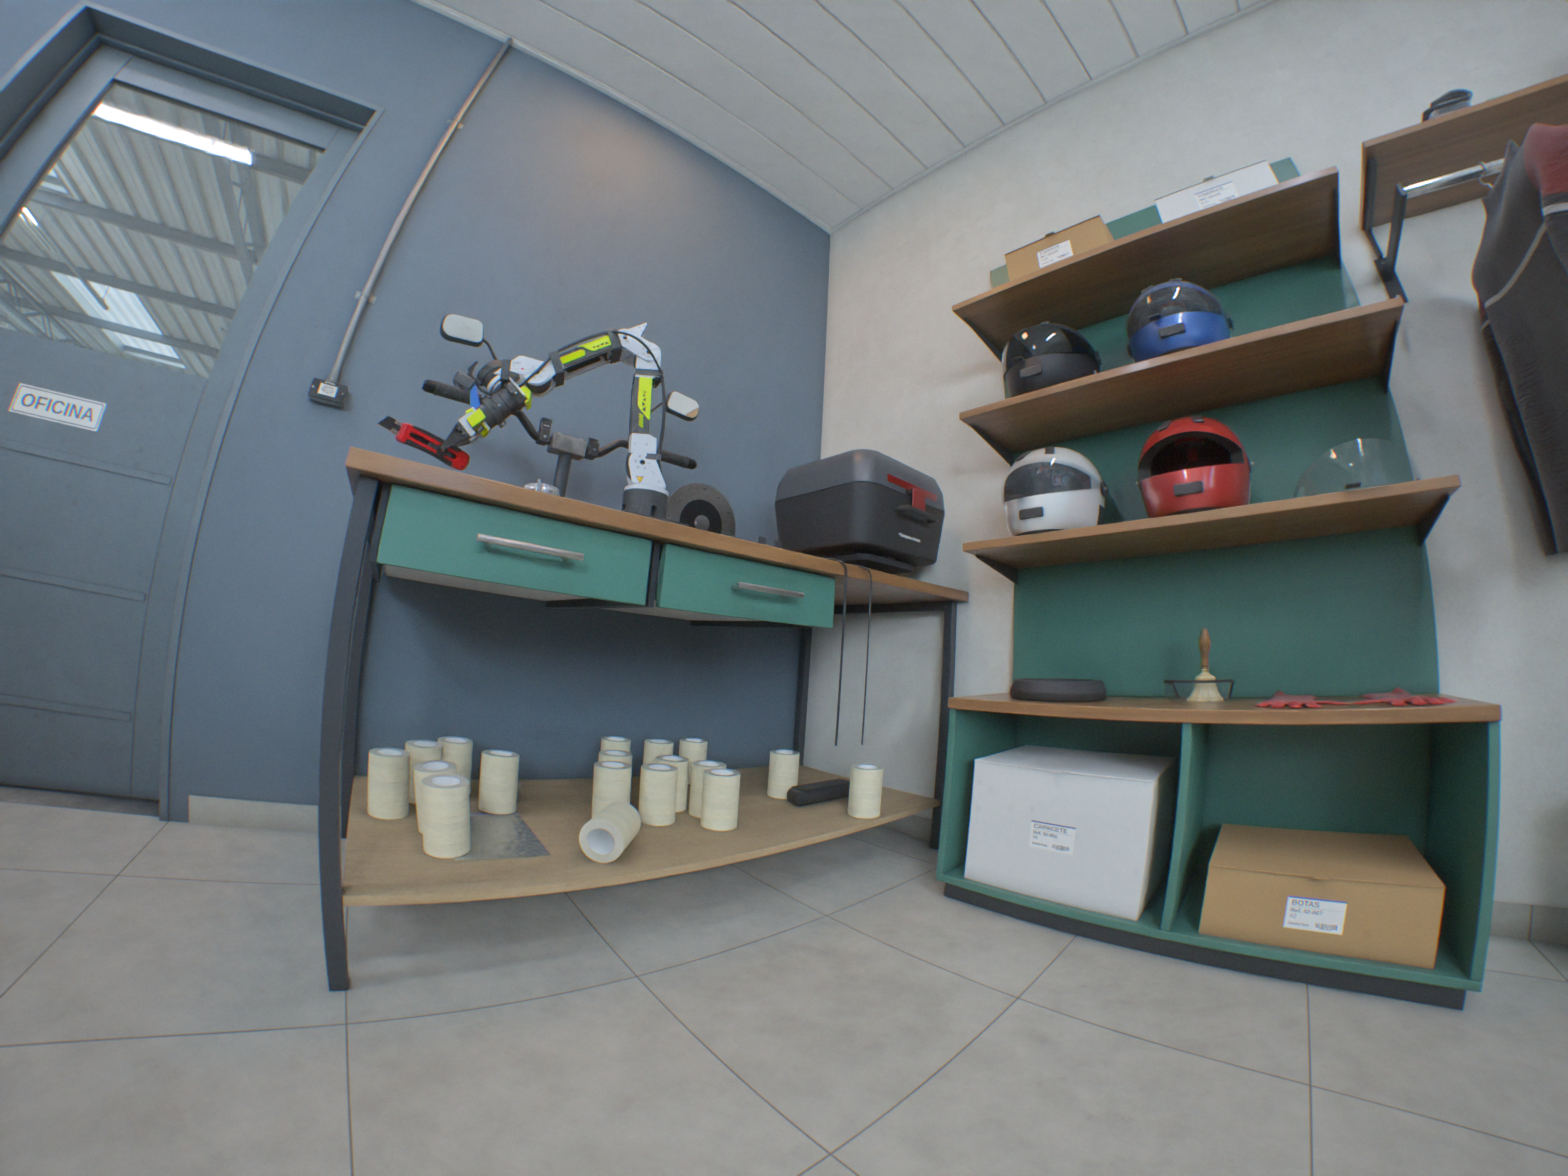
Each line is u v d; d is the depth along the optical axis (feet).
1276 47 2.991
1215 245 3.144
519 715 4.331
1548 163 0.935
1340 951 1.568
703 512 5.337
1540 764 1.456
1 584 1.784
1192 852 2.766
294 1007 1.324
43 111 1.720
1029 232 5.264
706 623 5.233
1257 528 2.815
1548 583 1.590
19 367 1.881
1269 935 1.876
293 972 1.522
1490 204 1.474
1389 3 2.102
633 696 5.109
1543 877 1.278
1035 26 4.142
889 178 6.866
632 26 4.550
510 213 4.643
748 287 6.792
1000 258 5.538
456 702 3.979
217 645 2.743
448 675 3.969
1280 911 1.881
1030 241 5.243
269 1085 0.925
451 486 2.238
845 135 6.167
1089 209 4.691
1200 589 3.482
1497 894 1.443
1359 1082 0.964
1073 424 4.237
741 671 6.026
